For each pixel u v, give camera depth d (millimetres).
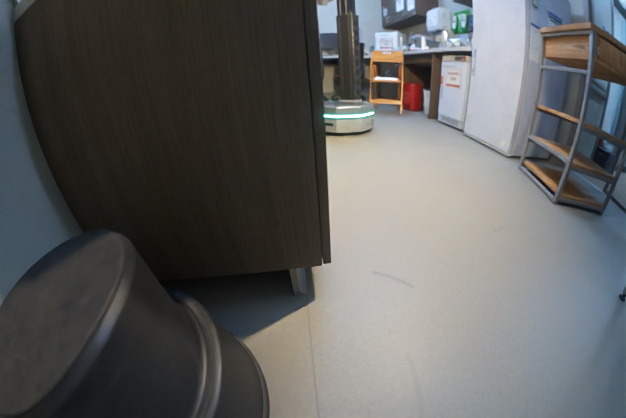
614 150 1339
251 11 222
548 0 545
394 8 2716
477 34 1194
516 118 1172
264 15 229
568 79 928
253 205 416
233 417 247
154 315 202
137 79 250
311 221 450
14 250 201
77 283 162
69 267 182
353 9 1329
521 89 1034
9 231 191
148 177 353
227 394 251
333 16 3243
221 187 387
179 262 484
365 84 4147
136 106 275
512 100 1141
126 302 163
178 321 257
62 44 162
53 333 113
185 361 231
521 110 1133
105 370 120
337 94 3852
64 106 232
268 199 412
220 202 404
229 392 257
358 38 1499
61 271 177
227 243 464
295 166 378
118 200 369
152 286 224
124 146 310
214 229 439
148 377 164
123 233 418
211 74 271
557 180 927
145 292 200
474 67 1396
